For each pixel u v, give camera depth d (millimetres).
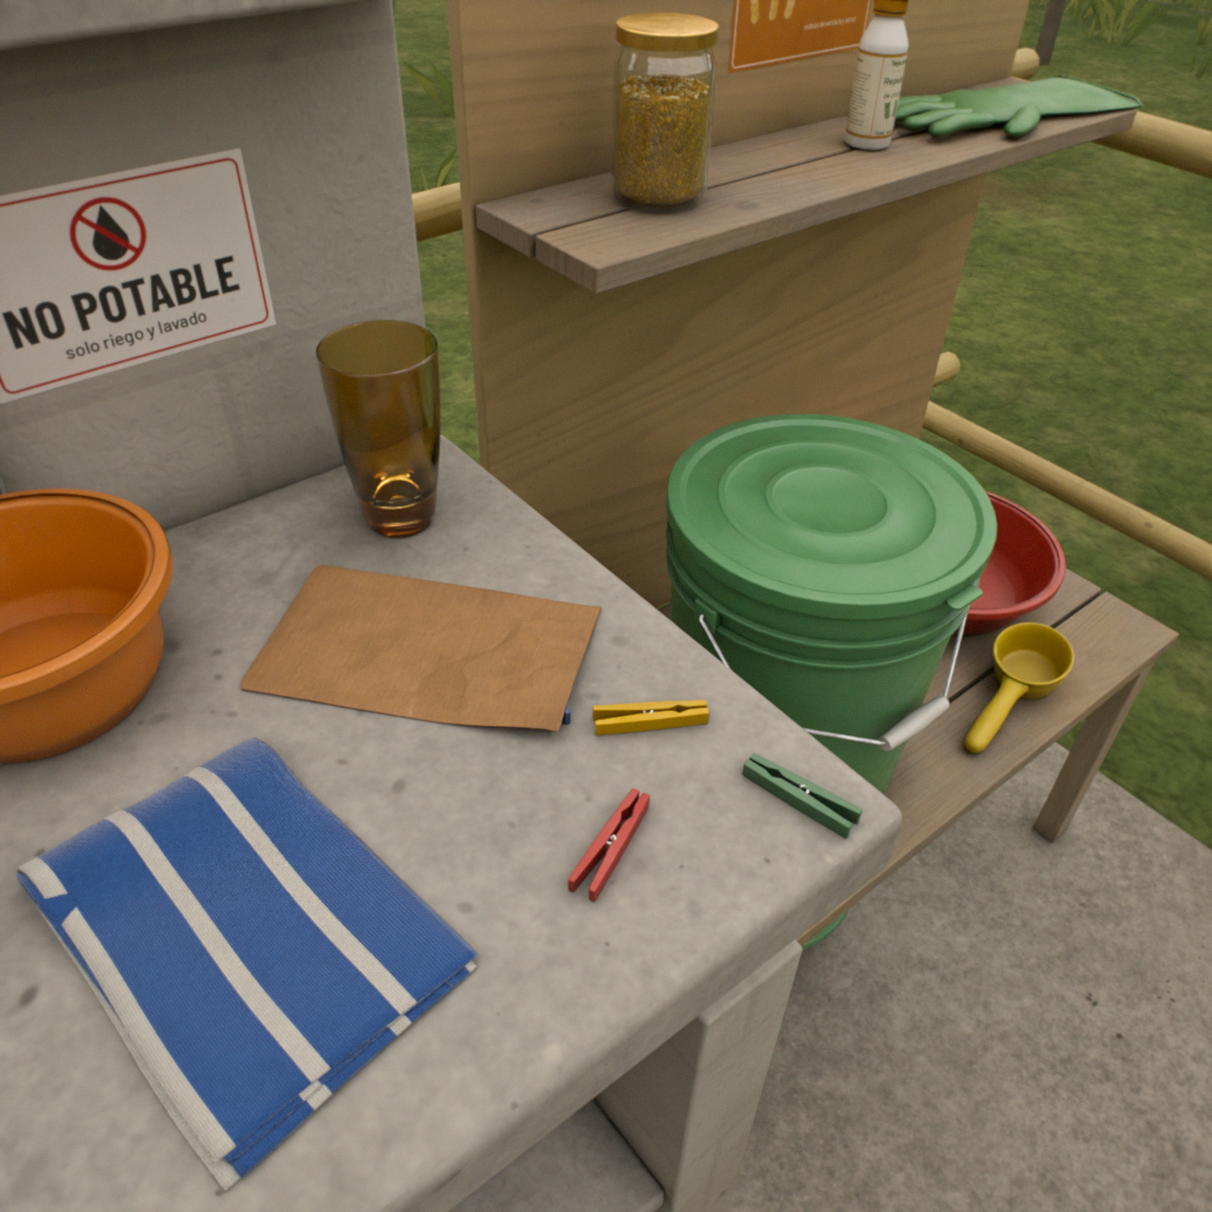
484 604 736
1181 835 1671
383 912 541
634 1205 938
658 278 1069
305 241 755
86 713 607
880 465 1013
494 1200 939
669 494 960
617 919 548
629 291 1053
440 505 831
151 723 646
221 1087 468
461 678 677
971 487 980
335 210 757
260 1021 493
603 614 734
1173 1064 1380
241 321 757
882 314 1363
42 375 687
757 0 954
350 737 641
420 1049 492
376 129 743
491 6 796
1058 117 1124
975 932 1529
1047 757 1794
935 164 988
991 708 1225
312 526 806
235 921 535
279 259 750
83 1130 459
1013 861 1627
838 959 1492
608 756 634
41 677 553
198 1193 441
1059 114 1115
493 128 855
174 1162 450
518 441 1068
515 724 640
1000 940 1520
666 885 564
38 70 594
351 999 502
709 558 890
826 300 1270
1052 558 1383
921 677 968
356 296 806
